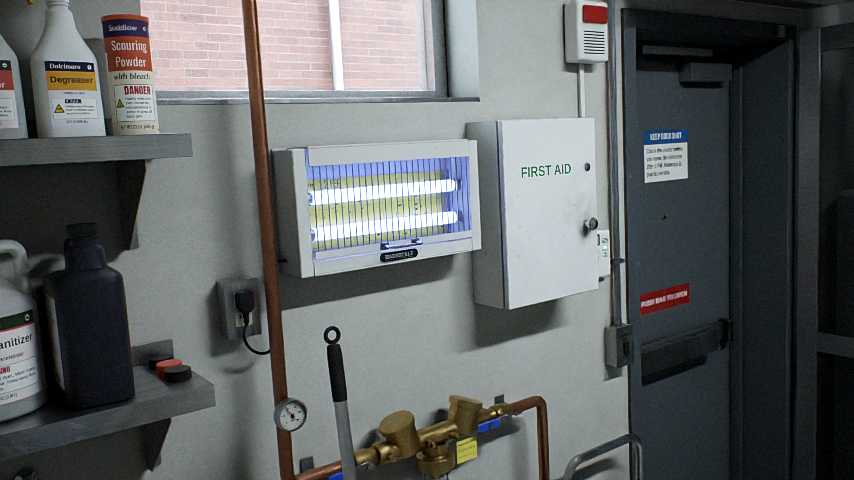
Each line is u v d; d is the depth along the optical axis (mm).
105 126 1305
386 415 1714
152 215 1369
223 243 1454
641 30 2196
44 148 1058
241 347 1491
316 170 1557
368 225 1531
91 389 1137
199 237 1424
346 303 1630
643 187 2553
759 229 2795
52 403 1178
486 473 1915
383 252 1564
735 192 2840
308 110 1543
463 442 1725
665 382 2706
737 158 2817
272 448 1547
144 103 1232
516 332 1943
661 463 2726
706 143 2754
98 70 1297
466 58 1839
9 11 1211
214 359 1459
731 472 2997
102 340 1140
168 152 1161
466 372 1850
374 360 1684
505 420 1784
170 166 1382
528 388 1984
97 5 1289
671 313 2699
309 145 1550
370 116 1633
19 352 1111
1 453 1052
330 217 1579
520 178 1735
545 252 1801
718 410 2927
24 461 1270
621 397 2222
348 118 1601
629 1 2119
